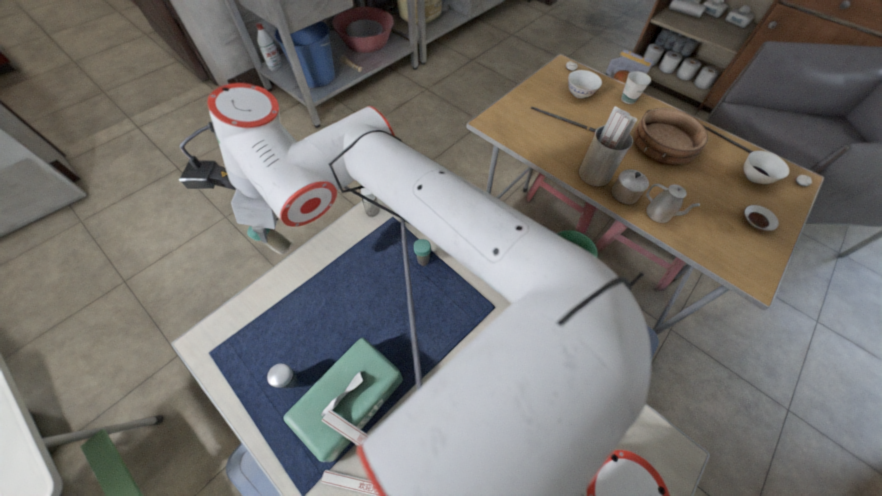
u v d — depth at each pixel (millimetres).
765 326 1636
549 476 192
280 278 895
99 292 1613
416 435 202
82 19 2819
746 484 1304
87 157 2045
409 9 2264
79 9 2897
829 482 1316
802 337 1613
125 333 1519
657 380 1491
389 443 206
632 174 1023
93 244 1744
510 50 2789
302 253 935
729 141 1223
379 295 874
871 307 1706
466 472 185
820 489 1304
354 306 857
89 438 1086
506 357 224
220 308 848
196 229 1810
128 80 2430
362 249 943
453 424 201
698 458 715
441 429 200
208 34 2018
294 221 466
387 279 899
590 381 213
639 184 1008
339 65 2317
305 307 852
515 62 2703
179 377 1433
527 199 1975
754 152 1119
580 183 1100
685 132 1221
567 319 234
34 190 1716
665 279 1648
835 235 1929
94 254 1715
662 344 1574
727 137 1238
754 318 1655
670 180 1120
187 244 1762
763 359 1554
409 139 2214
